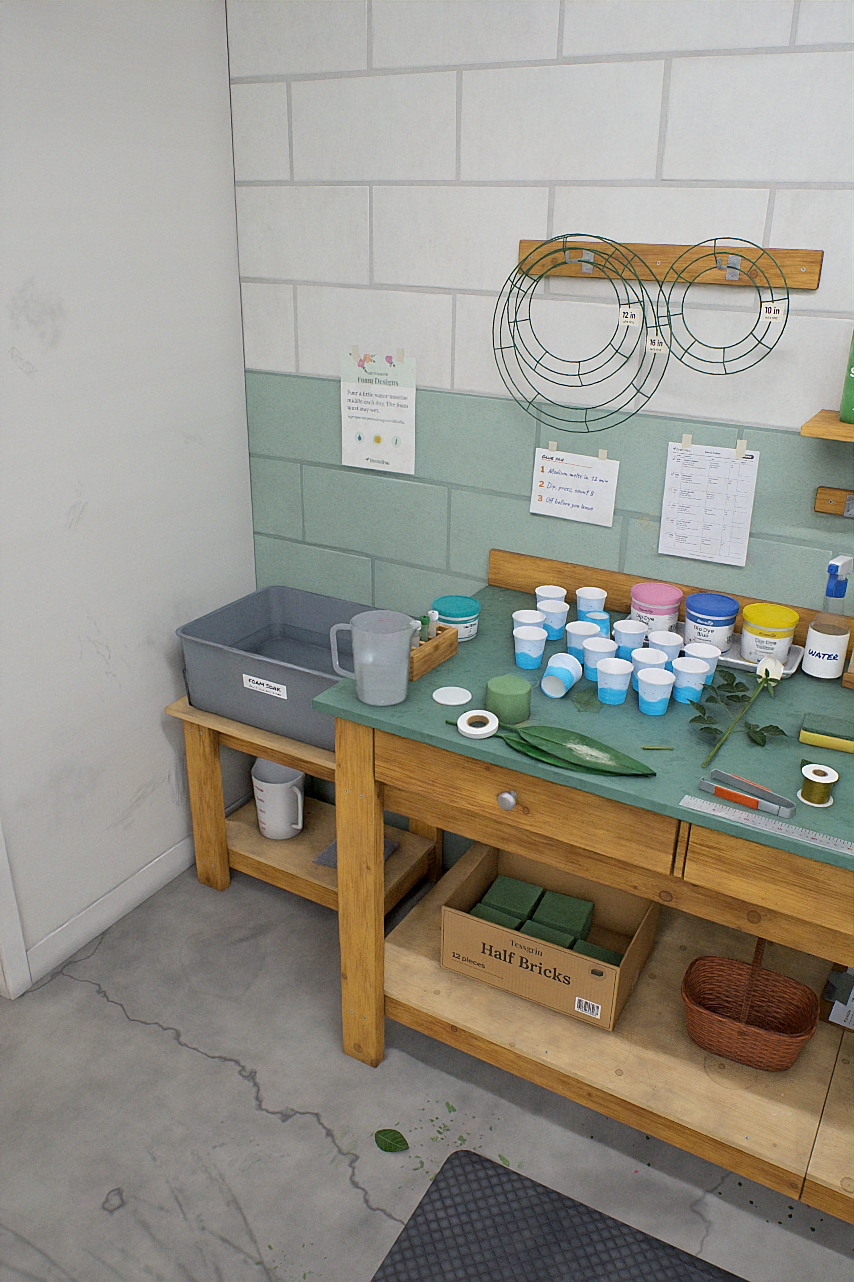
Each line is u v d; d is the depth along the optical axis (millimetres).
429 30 2060
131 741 2542
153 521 2443
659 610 2058
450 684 1918
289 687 2331
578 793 1649
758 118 1811
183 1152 1979
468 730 1725
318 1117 2063
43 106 1931
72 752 2372
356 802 1926
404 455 2438
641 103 1904
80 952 2511
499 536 2393
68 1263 1761
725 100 1828
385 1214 1862
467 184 2136
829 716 1747
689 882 1600
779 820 1501
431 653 1958
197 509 2571
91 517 2268
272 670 2338
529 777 1689
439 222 2197
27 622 2174
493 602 2322
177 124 2234
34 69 1896
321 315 2434
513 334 2147
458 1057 2218
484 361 2256
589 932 2291
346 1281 1741
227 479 2647
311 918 2649
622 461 2172
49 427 2113
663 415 2093
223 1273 1751
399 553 2560
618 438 2159
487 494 2372
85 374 2165
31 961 2382
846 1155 1761
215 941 2559
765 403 1978
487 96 2048
